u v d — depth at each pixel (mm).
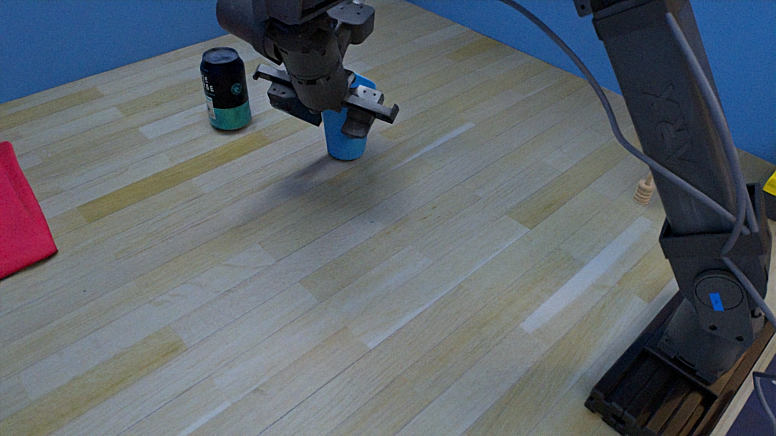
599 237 658
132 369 499
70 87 855
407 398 491
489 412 485
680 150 381
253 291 573
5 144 716
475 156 768
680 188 397
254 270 594
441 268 609
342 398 488
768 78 747
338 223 655
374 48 1000
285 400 484
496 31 1042
